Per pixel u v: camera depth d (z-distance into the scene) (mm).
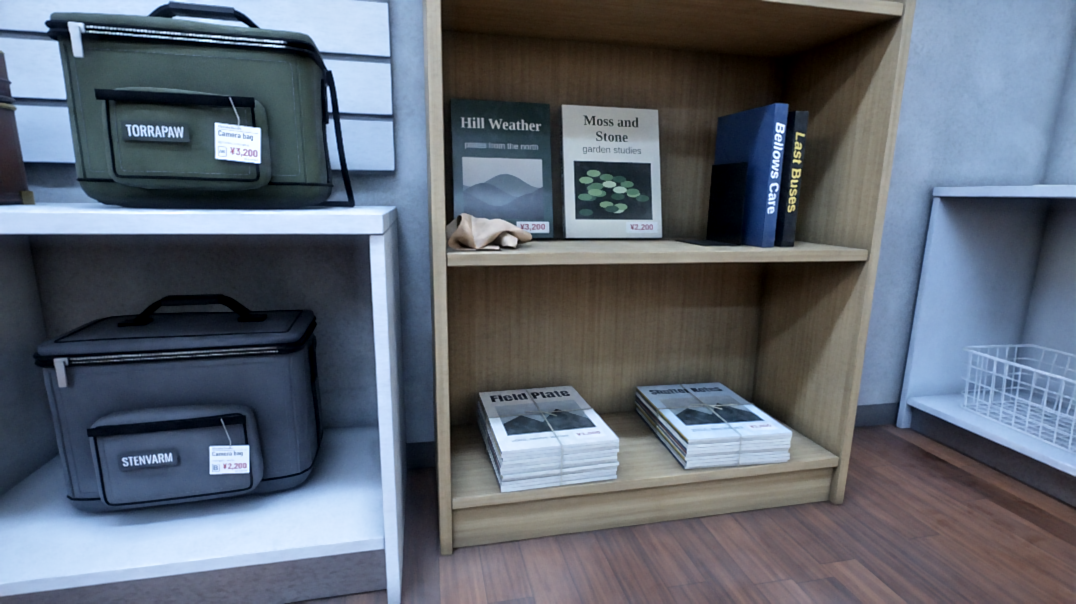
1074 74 1306
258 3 900
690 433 976
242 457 769
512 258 806
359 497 848
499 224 844
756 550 906
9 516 784
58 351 720
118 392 745
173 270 976
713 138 1141
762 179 944
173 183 661
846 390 1006
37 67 852
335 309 1053
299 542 737
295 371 816
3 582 654
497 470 919
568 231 1034
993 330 1399
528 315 1131
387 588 765
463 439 1076
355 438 1050
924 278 1321
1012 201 1326
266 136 694
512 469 881
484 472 950
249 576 751
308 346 891
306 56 712
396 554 756
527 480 893
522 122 1016
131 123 632
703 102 1120
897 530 967
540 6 849
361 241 1038
